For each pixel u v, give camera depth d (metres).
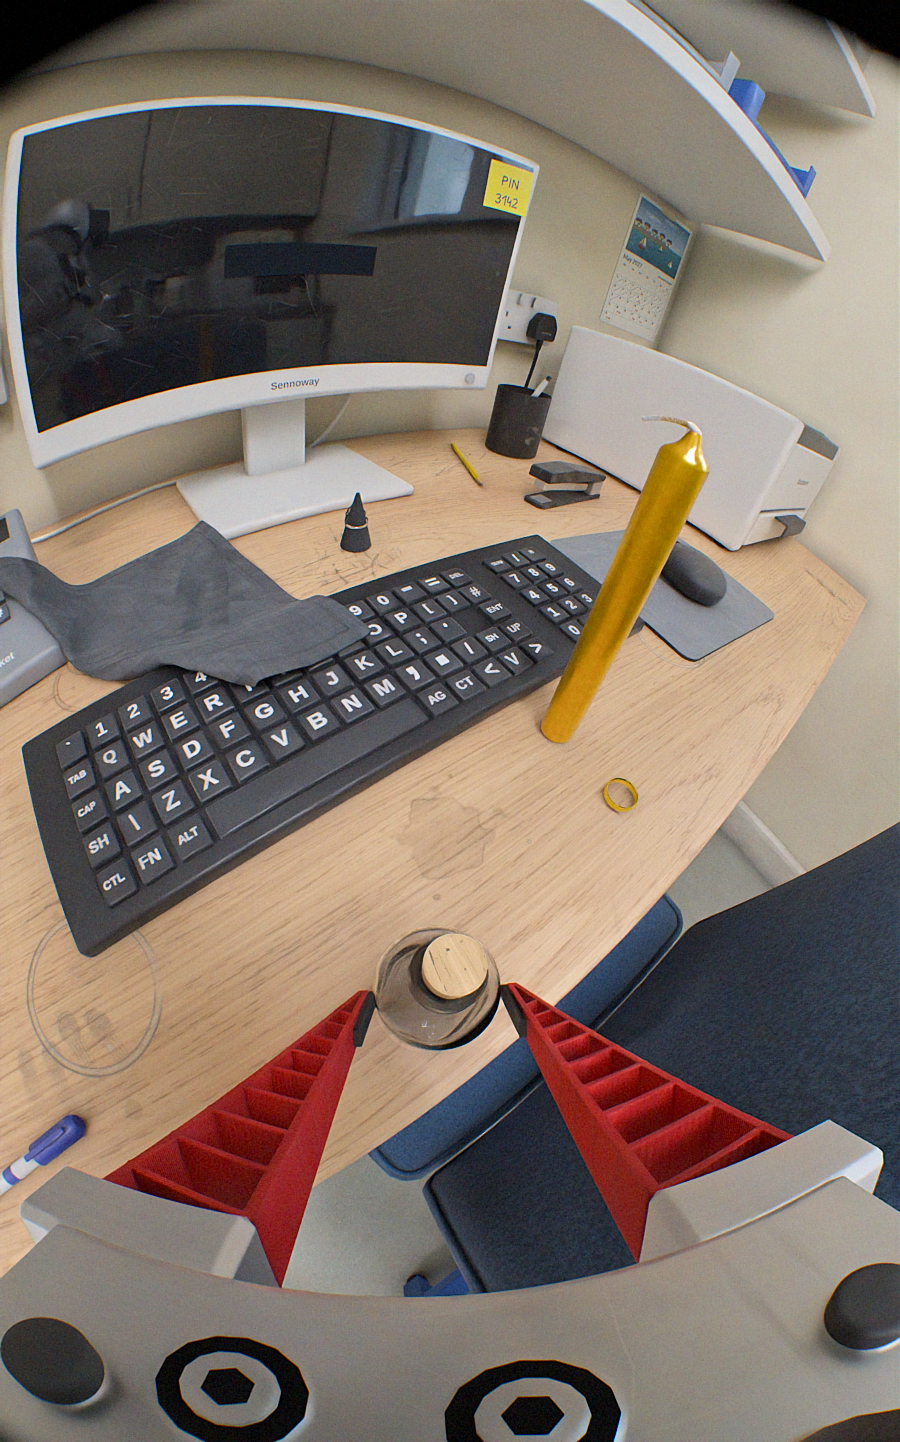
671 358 0.436
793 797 0.994
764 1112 0.149
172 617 0.284
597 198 0.347
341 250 0.229
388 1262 0.520
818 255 0.300
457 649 0.286
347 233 0.216
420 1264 0.527
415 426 0.600
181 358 0.236
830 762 0.876
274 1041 0.163
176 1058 0.147
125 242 0.122
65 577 0.299
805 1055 0.160
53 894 0.169
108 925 0.160
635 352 0.463
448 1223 0.227
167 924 0.179
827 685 0.815
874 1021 0.136
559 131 0.214
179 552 0.332
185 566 0.322
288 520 0.378
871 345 0.382
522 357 0.588
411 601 0.302
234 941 0.183
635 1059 0.071
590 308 0.553
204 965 0.173
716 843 1.180
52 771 0.186
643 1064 0.069
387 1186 0.616
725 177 0.208
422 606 0.301
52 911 0.164
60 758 0.187
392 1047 0.172
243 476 0.412
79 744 0.194
